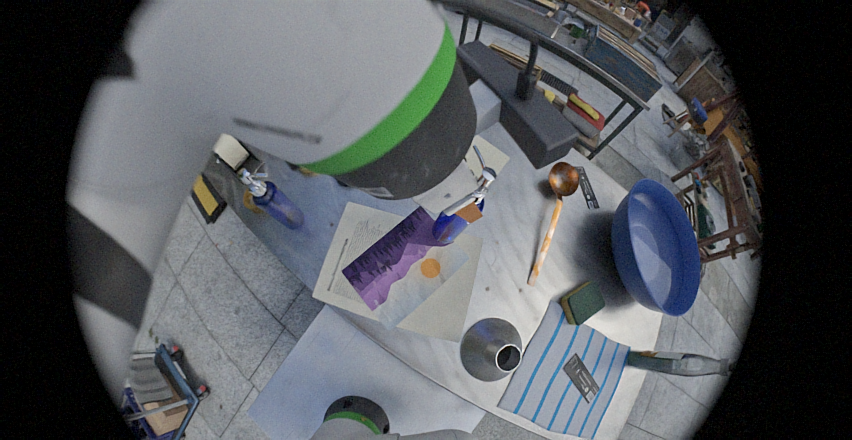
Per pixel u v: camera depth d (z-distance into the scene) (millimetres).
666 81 2650
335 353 453
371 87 58
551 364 367
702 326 1082
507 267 437
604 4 1434
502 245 453
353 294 410
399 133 79
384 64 54
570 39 1068
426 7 53
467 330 394
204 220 1324
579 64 1055
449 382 359
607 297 414
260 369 1023
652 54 3169
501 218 473
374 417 371
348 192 483
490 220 471
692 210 1382
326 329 471
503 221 471
